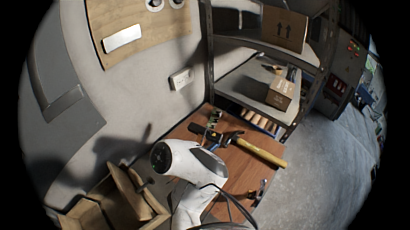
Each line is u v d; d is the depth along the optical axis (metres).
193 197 0.207
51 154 0.132
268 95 0.583
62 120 0.176
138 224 0.284
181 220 0.152
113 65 0.302
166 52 0.443
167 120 0.642
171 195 0.234
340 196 0.459
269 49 0.369
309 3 0.227
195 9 0.411
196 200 0.206
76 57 0.177
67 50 0.129
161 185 0.448
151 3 0.254
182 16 0.381
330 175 0.811
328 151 1.086
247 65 0.965
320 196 0.684
